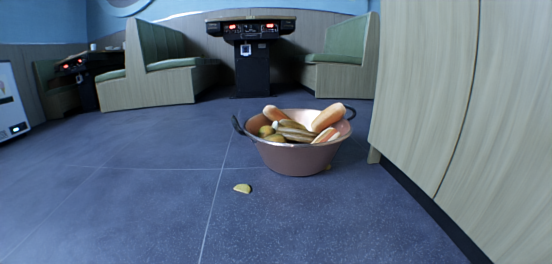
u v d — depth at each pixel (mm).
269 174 590
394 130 448
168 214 403
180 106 1517
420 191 403
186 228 370
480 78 181
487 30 146
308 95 1852
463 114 228
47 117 1391
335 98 1736
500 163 151
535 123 97
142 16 2179
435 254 253
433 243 280
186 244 328
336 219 402
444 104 273
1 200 235
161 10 2205
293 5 2365
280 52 2619
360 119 1123
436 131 300
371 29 1448
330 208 439
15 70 866
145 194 462
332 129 562
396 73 417
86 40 2068
